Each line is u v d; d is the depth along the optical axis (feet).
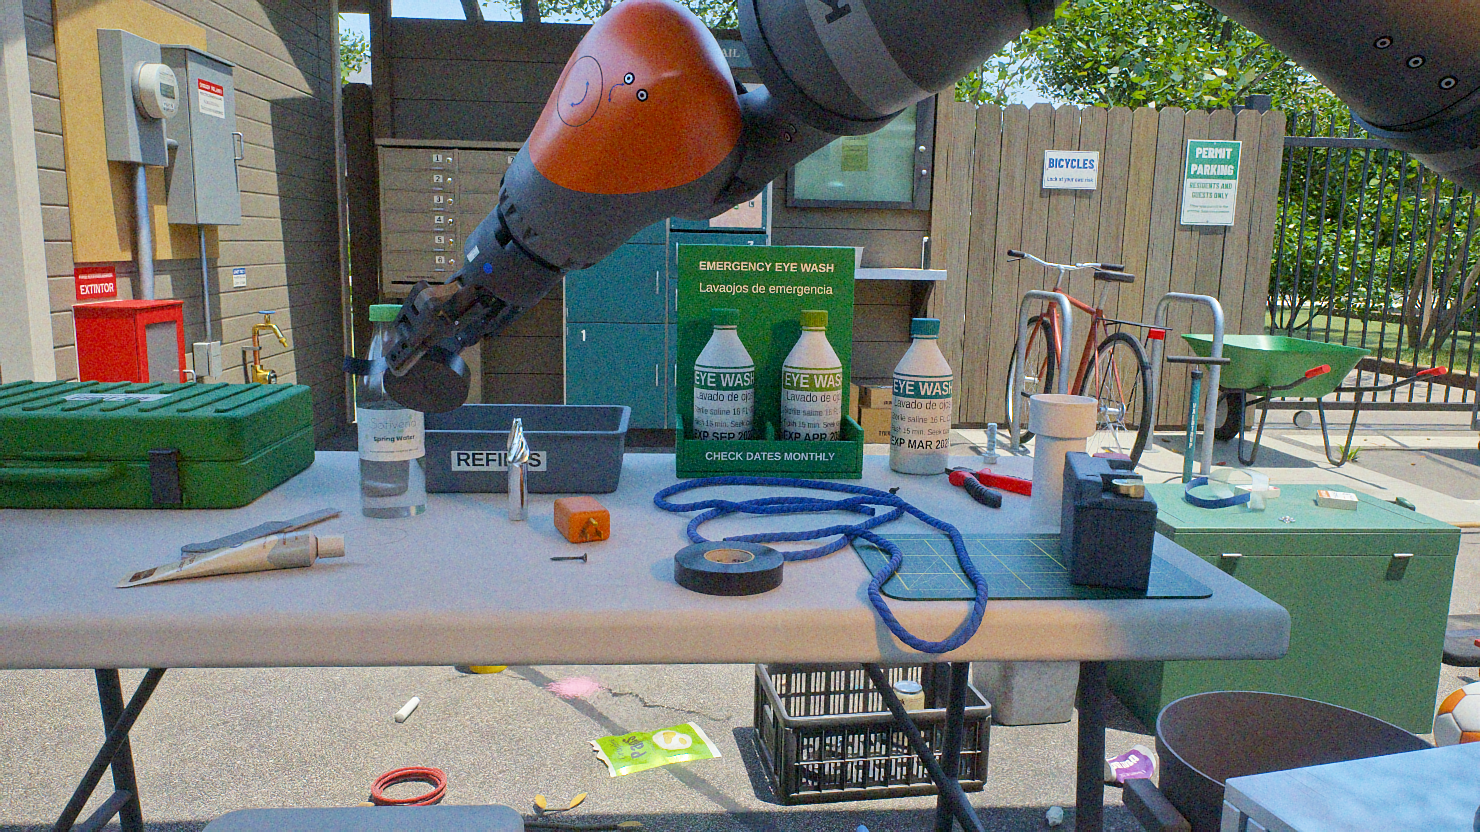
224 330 13.106
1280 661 7.179
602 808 6.159
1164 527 7.108
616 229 2.520
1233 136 18.971
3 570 2.735
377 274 18.104
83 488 3.322
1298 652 7.177
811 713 7.467
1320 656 7.193
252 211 13.958
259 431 3.502
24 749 6.711
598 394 16.626
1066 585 2.771
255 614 2.477
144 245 10.709
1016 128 18.436
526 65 17.345
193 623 2.457
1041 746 7.044
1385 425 20.787
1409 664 7.251
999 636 2.598
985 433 18.853
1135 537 2.714
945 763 4.501
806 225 18.110
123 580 2.662
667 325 16.586
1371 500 7.826
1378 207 19.455
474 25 17.183
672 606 2.572
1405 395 25.374
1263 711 4.671
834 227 18.149
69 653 2.444
